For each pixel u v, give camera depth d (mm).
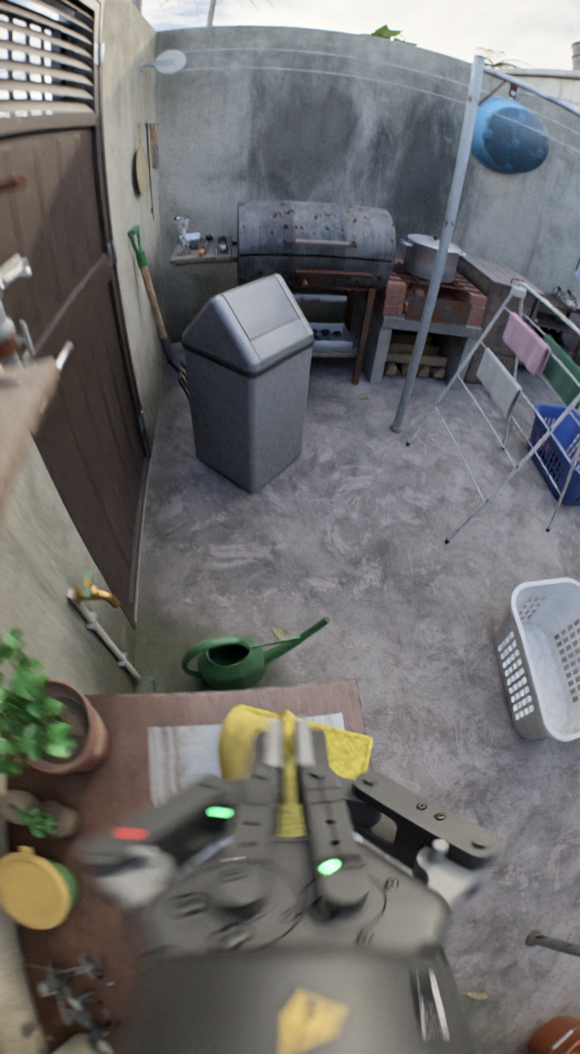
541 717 1073
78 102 597
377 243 1654
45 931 330
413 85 1268
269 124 1493
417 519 1834
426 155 1661
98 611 1075
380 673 1424
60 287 797
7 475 293
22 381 357
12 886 321
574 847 996
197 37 961
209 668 1229
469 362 2399
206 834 126
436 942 64
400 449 2092
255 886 81
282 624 1517
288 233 1596
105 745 499
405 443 2123
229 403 1534
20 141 430
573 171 1576
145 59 901
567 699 1341
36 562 725
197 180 1731
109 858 91
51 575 792
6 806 403
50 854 410
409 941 65
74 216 801
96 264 1028
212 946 66
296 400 1680
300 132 1548
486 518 1865
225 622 1508
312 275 1768
